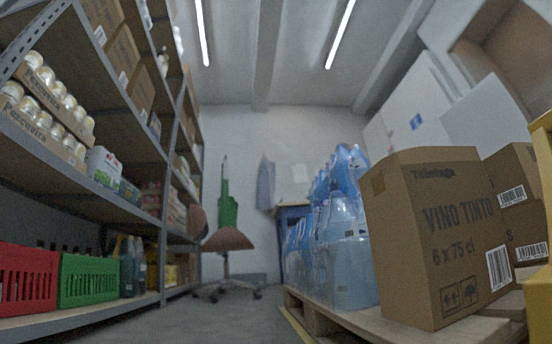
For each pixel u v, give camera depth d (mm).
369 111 3895
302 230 914
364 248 548
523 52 1728
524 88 1829
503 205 444
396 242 341
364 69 3038
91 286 648
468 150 365
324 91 3476
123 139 1234
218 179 3004
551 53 1362
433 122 1952
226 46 2551
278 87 3334
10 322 257
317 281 642
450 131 1006
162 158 1514
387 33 2429
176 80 1962
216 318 964
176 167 1824
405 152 349
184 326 798
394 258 344
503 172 446
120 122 1080
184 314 1022
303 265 817
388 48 2584
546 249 302
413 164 339
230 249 1725
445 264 267
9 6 450
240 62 2817
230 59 2751
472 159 358
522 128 642
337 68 3020
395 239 345
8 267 316
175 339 627
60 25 511
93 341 475
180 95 1826
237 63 2828
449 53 1946
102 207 965
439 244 281
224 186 2903
